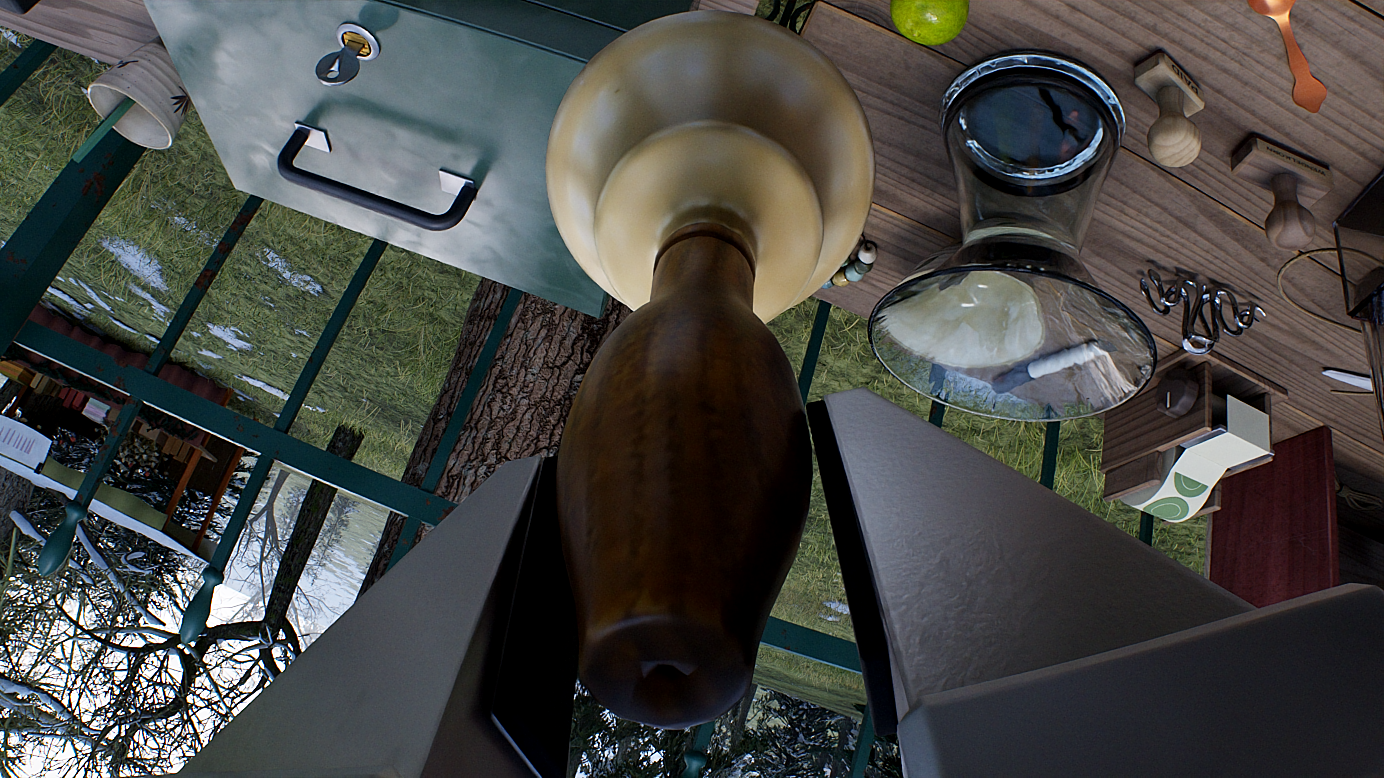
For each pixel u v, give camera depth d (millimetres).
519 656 61
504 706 57
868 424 72
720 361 74
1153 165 462
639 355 76
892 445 68
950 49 439
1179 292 520
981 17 411
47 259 812
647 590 54
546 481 80
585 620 56
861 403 76
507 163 416
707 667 55
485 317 2062
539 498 78
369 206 430
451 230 499
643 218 143
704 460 64
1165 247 519
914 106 489
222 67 400
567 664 70
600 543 60
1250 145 403
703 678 55
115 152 865
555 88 352
